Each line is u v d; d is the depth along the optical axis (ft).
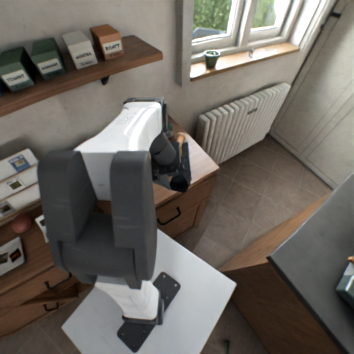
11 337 3.129
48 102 1.809
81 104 2.053
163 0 1.665
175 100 2.878
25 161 1.755
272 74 3.796
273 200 4.877
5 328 2.440
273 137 6.211
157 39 1.957
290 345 1.806
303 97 4.591
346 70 3.446
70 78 1.215
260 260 1.677
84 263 0.449
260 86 3.906
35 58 1.085
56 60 1.159
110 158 0.463
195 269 1.540
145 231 0.418
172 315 1.338
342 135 4.138
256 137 5.100
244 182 5.229
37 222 1.807
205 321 1.308
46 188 0.406
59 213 0.418
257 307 2.229
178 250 1.638
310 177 5.284
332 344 1.086
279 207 4.751
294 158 5.723
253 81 3.616
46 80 1.222
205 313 1.341
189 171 1.414
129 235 0.420
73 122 2.164
